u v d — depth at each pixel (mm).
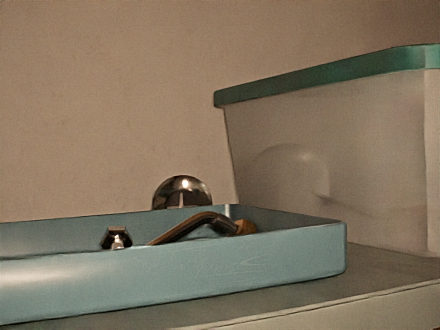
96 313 317
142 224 505
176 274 330
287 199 627
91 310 312
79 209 696
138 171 725
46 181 679
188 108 751
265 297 338
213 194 768
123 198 718
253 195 657
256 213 497
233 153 778
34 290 298
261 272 353
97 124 703
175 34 742
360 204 799
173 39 741
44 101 676
